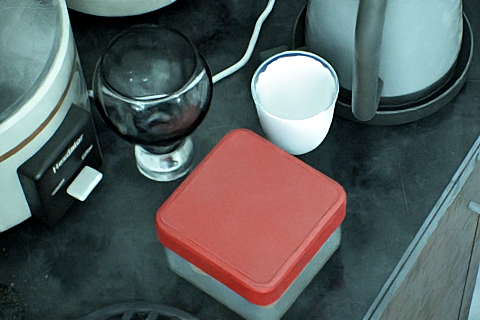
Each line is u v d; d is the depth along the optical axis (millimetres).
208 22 1397
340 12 1236
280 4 1409
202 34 1389
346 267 1242
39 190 1180
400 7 1209
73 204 1282
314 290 1229
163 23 1398
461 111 1333
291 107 1311
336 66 1293
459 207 1529
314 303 1222
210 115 1335
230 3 1411
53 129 1183
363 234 1260
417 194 1283
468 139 1315
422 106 1310
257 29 1384
